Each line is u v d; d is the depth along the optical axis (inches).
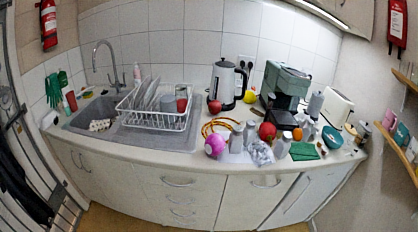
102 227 31.95
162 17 29.55
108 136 20.70
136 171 21.65
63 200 24.23
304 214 32.38
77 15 26.03
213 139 18.29
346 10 14.37
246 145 21.14
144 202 27.98
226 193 23.33
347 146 19.73
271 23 28.98
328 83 34.89
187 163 18.44
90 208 35.69
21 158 11.51
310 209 30.73
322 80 34.64
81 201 32.35
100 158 21.14
